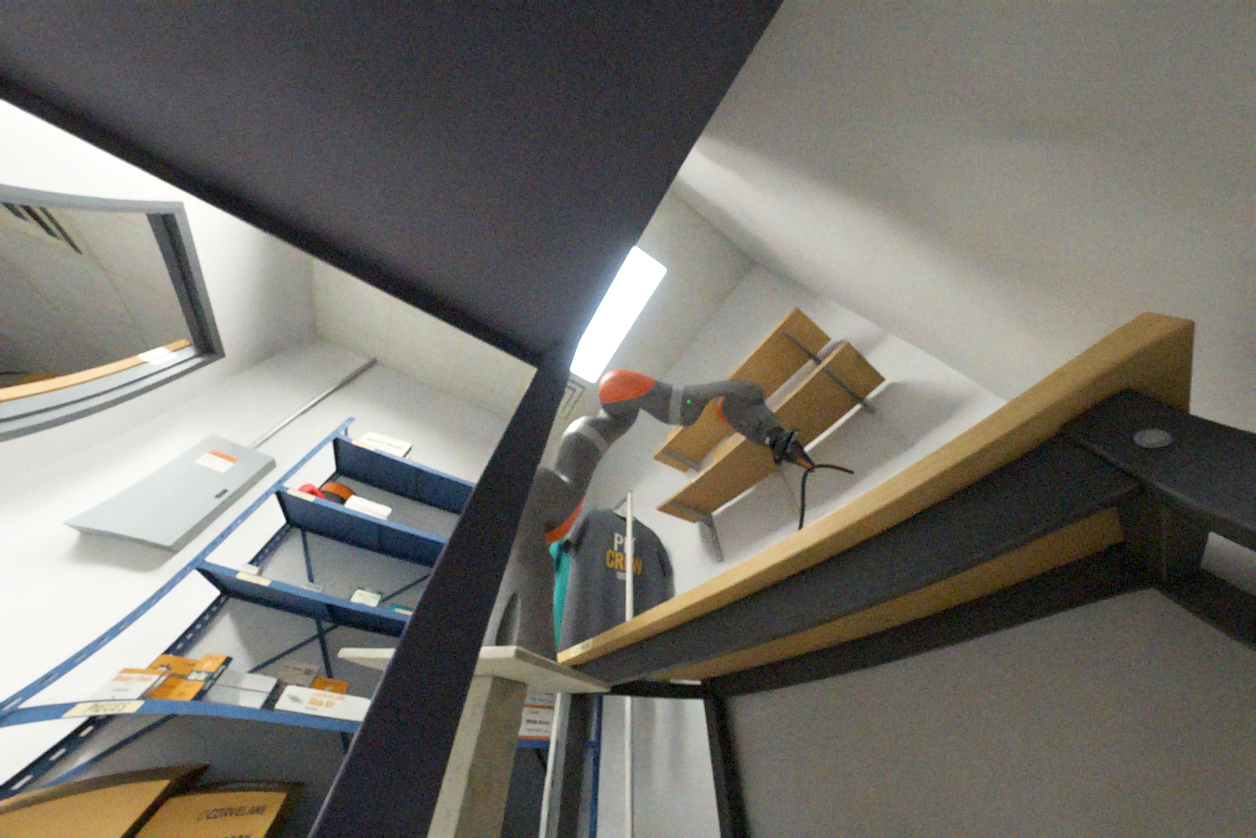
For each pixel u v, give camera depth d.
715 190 1.009
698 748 0.896
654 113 0.195
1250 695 0.307
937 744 0.485
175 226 1.139
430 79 0.178
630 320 2.326
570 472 0.778
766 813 0.655
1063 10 0.118
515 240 0.247
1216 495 0.144
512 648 0.327
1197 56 0.109
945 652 0.541
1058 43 0.126
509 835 1.154
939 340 0.654
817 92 0.279
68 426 1.082
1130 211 0.159
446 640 0.101
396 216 0.231
